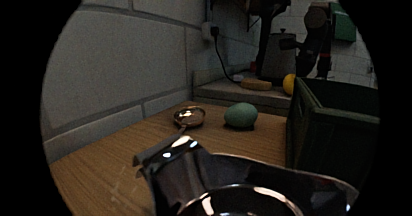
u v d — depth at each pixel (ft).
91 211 0.478
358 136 0.382
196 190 0.424
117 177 0.656
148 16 1.216
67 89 0.791
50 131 0.726
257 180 0.413
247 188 0.429
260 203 0.418
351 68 5.537
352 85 0.899
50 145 0.726
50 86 0.692
